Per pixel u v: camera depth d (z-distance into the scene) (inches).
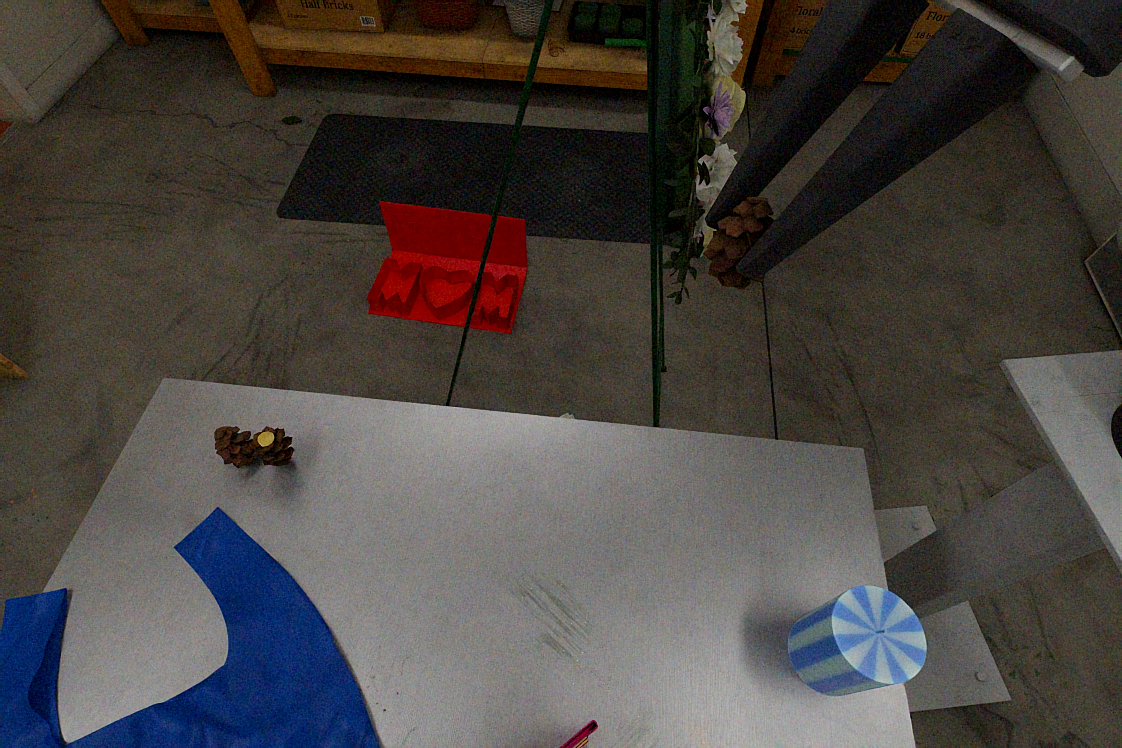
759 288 75.14
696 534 22.12
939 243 79.65
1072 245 79.64
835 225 81.35
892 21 9.84
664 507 22.67
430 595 20.87
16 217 80.98
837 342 70.69
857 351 70.00
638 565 21.49
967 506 59.82
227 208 82.25
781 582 21.20
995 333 71.59
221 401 25.03
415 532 22.08
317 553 21.63
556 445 24.04
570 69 88.50
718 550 21.80
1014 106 96.47
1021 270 77.13
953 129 8.90
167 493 22.82
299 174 85.74
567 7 96.95
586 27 89.82
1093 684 51.25
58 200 82.86
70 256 77.19
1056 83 90.54
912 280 76.06
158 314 72.18
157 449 23.81
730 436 24.32
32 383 66.77
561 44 90.94
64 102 95.11
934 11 88.93
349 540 21.90
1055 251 79.02
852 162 9.47
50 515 58.60
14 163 87.01
